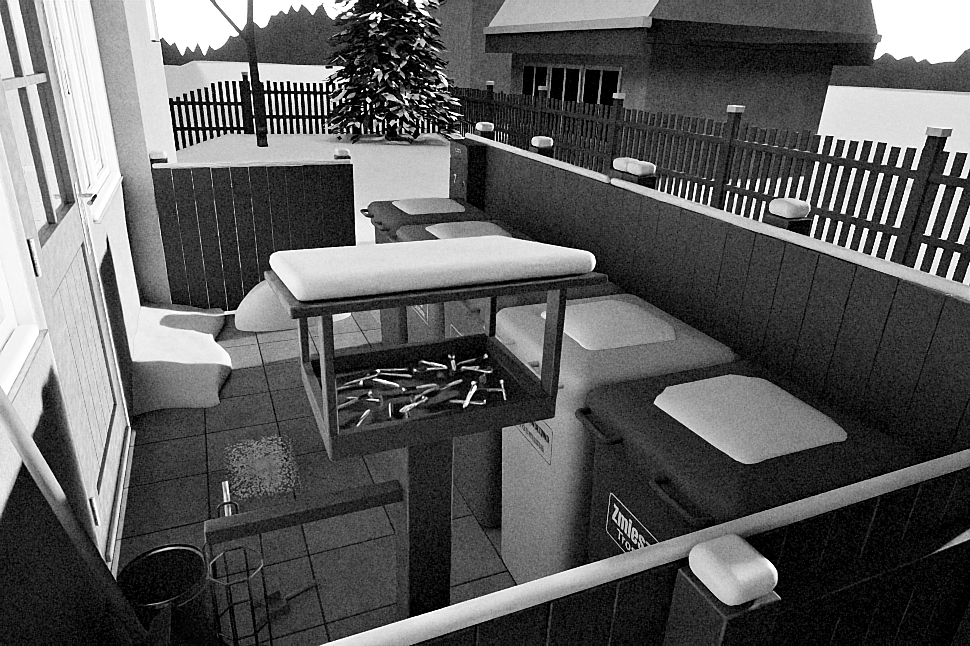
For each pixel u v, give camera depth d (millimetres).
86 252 2330
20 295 1527
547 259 736
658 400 1316
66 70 2698
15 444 1124
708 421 1229
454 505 2400
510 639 814
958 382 1305
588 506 1641
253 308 3753
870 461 1168
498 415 812
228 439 2749
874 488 1028
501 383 888
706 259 1932
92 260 2425
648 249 2183
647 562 861
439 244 889
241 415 2934
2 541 1181
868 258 1454
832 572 1062
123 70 3365
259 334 3777
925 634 1332
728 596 753
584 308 1766
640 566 857
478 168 3345
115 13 3264
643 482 1249
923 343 1361
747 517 944
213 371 3195
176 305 3859
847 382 1539
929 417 1368
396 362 962
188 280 3879
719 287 1895
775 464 1135
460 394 878
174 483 2459
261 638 1825
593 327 1640
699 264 1962
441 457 896
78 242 2212
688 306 2034
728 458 1147
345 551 2157
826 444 1202
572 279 742
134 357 3108
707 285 1941
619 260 2347
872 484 1032
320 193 3998
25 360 1416
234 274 3973
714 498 1064
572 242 2641
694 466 1133
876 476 1142
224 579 2023
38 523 1397
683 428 1236
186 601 1700
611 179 2335
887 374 1444
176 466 2559
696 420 1240
